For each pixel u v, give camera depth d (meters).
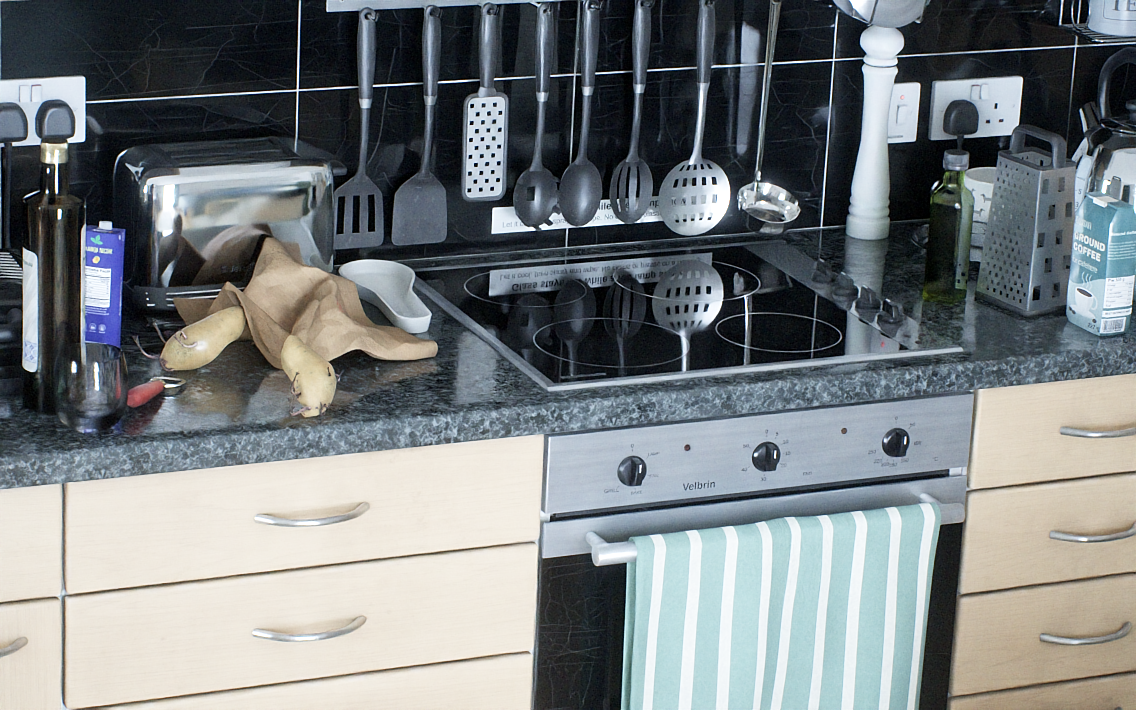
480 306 4.432
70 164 4.386
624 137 4.703
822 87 4.808
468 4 4.541
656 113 4.712
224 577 4.012
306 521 3.983
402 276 4.527
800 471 4.286
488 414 4.057
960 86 4.891
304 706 4.096
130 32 4.365
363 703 4.128
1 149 4.342
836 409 4.280
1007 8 4.894
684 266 4.650
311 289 4.266
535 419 4.084
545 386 4.139
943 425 4.354
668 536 4.161
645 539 4.148
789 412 4.254
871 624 4.305
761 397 4.205
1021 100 4.951
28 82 4.320
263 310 4.270
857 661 4.316
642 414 4.143
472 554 4.129
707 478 4.232
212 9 4.401
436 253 4.639
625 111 4.692
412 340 4.243
